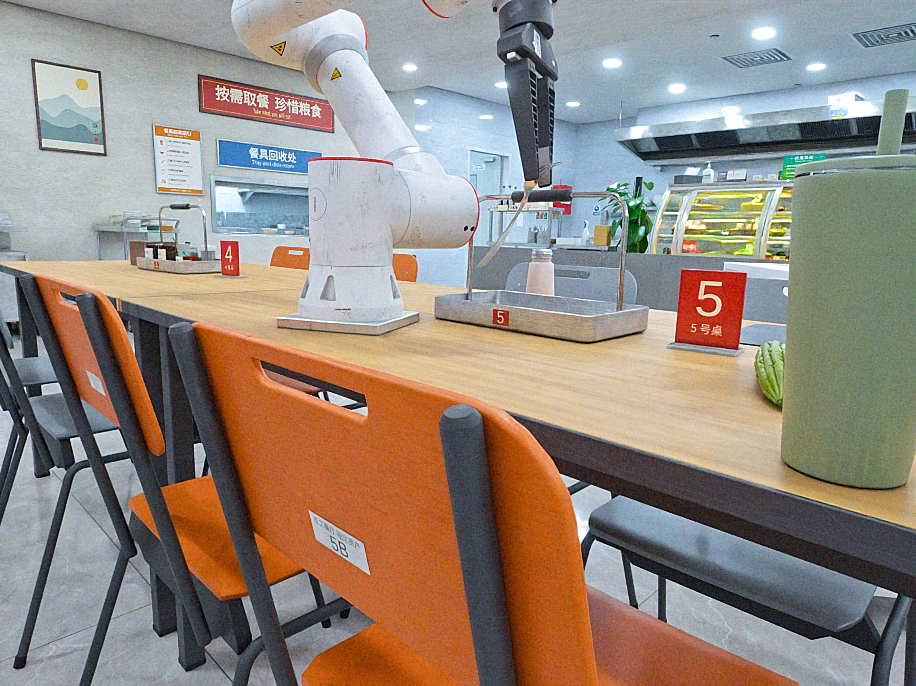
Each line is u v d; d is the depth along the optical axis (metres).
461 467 0.241
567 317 0.781
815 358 0.337
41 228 5.114
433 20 4.902
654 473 0.385
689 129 7.784
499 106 8.821
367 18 4.898
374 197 0.804
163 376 1.130
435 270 8.396
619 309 0.815
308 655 1.278
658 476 0.383
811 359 0.340
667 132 7.991
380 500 0.332
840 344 0.326
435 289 1.460
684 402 0.506
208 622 0.787
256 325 0.846
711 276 0.734
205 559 0.811
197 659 1.233
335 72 1.009
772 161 8.178
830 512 0.316
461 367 0.615
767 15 5.098
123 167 5.484
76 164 5.225
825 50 5.978
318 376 0.335
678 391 0.542
